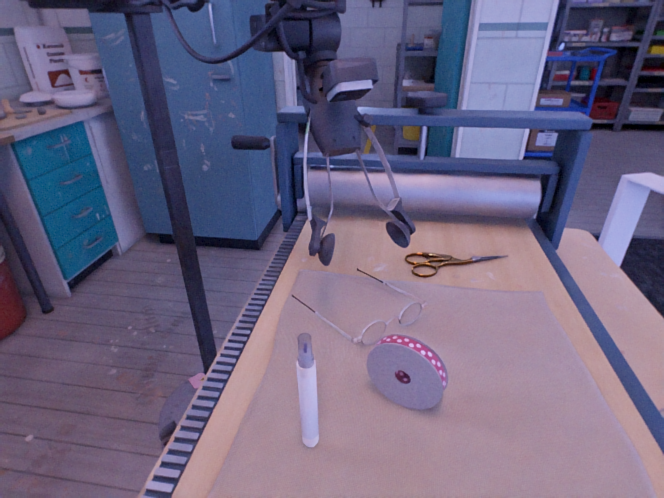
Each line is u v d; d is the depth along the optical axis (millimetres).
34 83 2117
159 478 343
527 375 419
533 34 1907
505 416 380
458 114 657
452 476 330
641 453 347
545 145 3322
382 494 318
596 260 738
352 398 400
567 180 654
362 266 614
